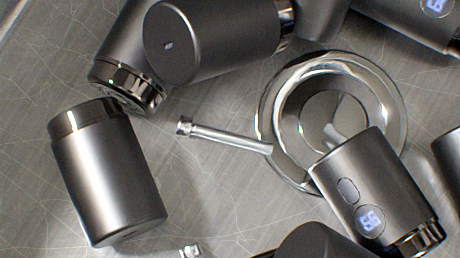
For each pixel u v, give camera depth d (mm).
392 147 722
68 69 731
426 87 731
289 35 686
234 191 719
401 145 723
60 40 735
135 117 726
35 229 714
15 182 719
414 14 697
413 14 697
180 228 715
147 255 712
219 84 730
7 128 725
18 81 730
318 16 691
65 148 680
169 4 646
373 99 729
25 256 711
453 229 715
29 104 727
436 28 697
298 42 735
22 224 714
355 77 731
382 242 670
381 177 672
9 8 734
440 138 688
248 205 717
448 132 684
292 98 728
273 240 714
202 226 715
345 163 675
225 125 726
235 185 719
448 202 718
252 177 720
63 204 717
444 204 718
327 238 623
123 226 666
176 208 717
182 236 714
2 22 734
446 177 695
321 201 718
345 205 679
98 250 712
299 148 723
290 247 646
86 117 678
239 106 728
